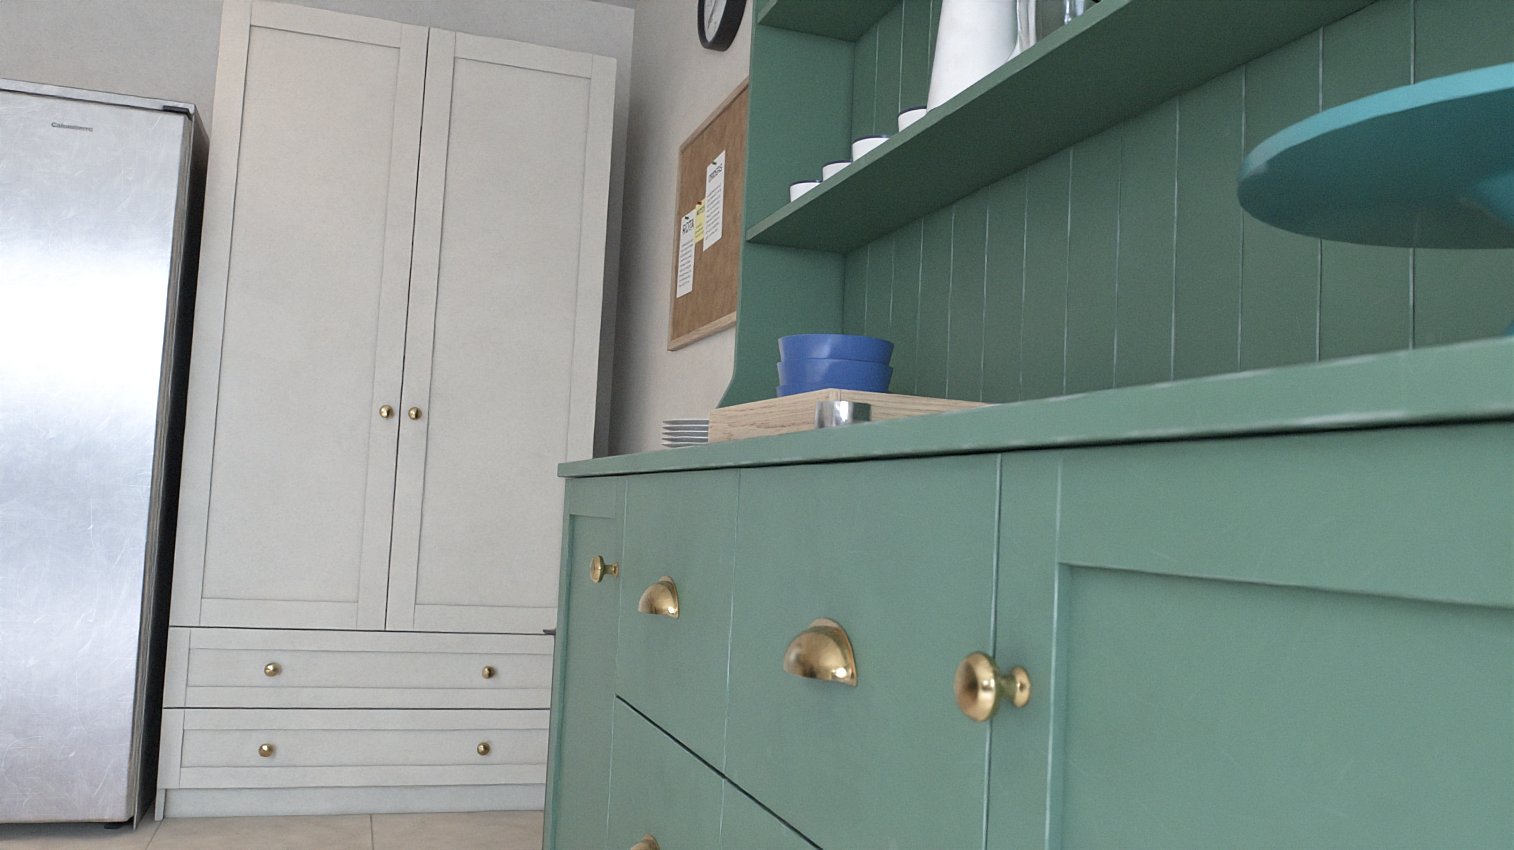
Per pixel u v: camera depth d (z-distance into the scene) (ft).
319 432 10.154
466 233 10.625
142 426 9.262
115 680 9.111
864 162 5.036
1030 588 1.955
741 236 6.571
